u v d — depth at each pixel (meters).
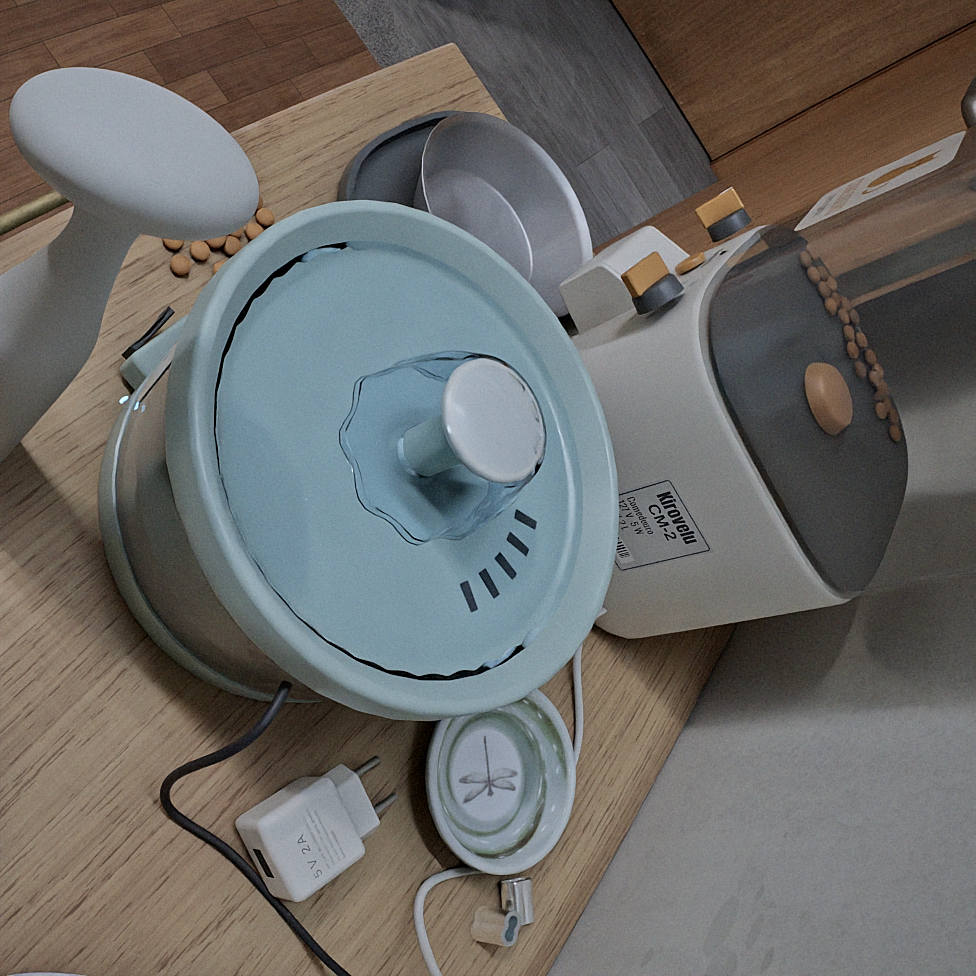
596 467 0.384
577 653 0.496
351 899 0.385
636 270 0.412
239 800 0.363
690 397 0.400
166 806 0.333
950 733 0.424
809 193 0.942
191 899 0.339
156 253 0.398
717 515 0.422
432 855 0.418
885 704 0.473
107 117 0.171
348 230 0.327
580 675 0.499
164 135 0.177
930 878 0.361
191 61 1.410
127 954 0.317
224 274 0.281
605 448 0.385
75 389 0.359
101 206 0.174
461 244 0.359
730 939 0.401
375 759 0.392
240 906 0.351
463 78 0.574
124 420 0.347
